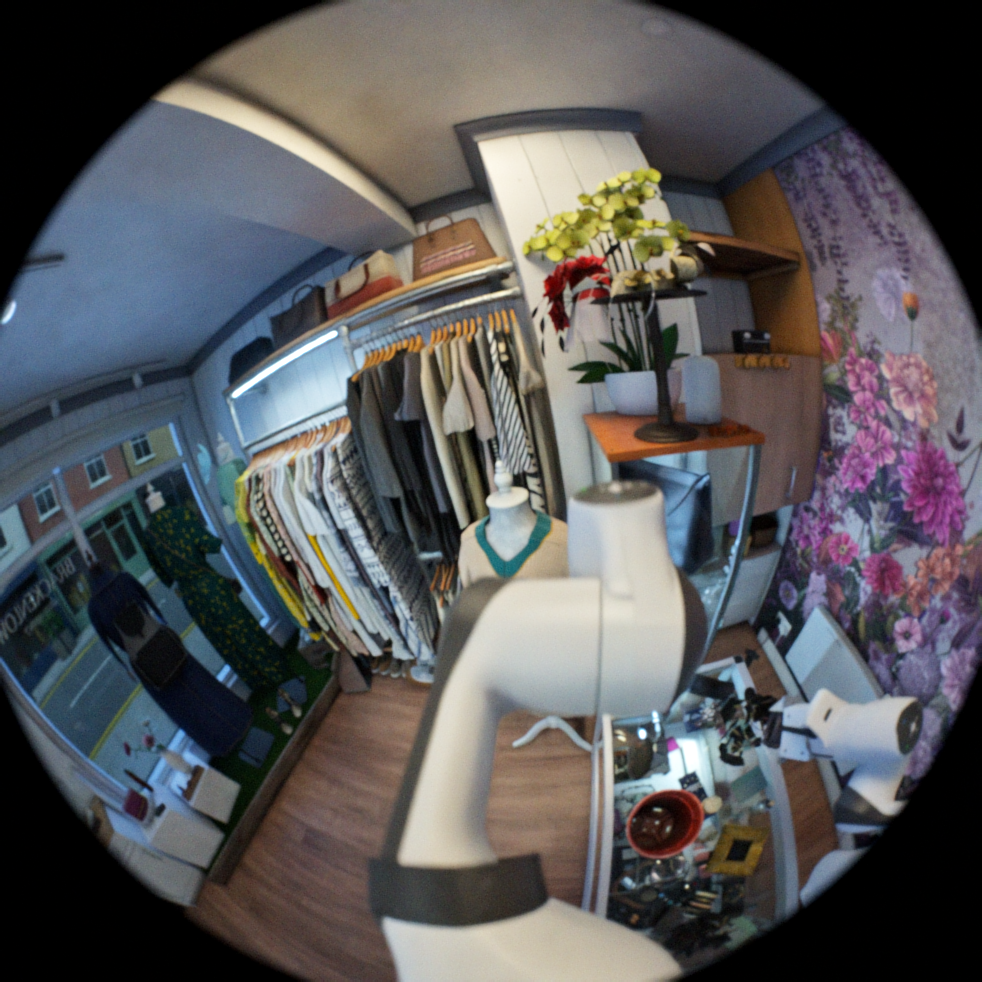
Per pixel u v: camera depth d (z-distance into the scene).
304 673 1.816
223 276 0.778
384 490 0.991
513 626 0.158
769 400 0.755
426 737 0.112
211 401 1.553
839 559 0.652
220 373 1.451
